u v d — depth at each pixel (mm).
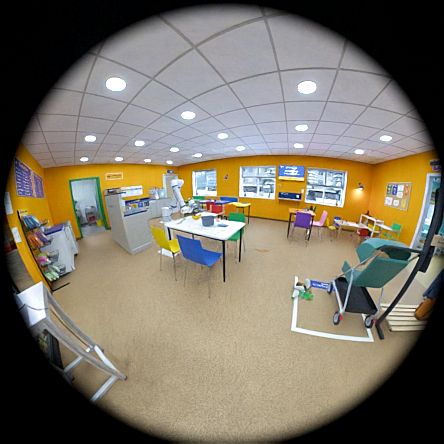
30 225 618
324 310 1073
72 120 735
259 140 2843
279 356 716
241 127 2152
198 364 681
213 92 1096
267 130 2198
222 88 1025
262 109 1450
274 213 4821
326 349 656
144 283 1568
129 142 2207
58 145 1027
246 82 909
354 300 888
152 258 2237
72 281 1203
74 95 423
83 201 4257
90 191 4511
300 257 2250
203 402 394
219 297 1444
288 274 1806
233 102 1321
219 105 1396
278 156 4097
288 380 505
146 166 4870
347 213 3424
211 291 1541
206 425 239
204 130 2276
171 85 876
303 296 1320
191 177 6252
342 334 732
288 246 2728
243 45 438
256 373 604
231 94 1142
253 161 4597
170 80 795
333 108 1001
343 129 1412
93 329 706
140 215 2381
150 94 939
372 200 2699
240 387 507
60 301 789
